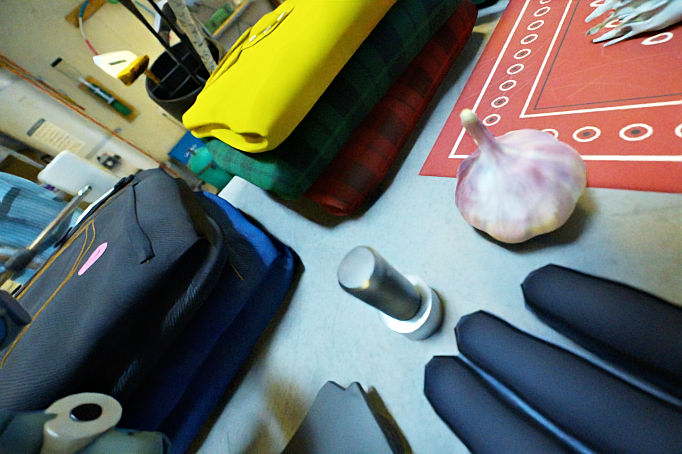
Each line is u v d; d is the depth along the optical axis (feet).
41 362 0.391
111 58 1.779
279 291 0.609
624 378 0.236
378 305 0.323
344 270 0.308
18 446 0.272
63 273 0.613
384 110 0.632
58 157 1.913
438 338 0.403
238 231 0.680
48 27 7.522
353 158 0.610
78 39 7.945
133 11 1.479
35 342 0.416
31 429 0.284
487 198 0.362
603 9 0.487
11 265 1.757
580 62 0.529
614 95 0.452
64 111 7.196
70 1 7.634
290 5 0.970
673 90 0.403
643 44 0.472
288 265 0.636
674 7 0.434
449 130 0.641
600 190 0.387
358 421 0.354
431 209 0.544
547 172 0.324
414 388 0.385
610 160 0.400
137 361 0.437
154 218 0.513
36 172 8.209
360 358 0.457
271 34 0.698
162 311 0.457
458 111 0.660
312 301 0.594
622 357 0.248
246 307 0.597
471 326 0.328
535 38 0.644
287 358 0.547
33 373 0.385
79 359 0.392
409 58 0.622
